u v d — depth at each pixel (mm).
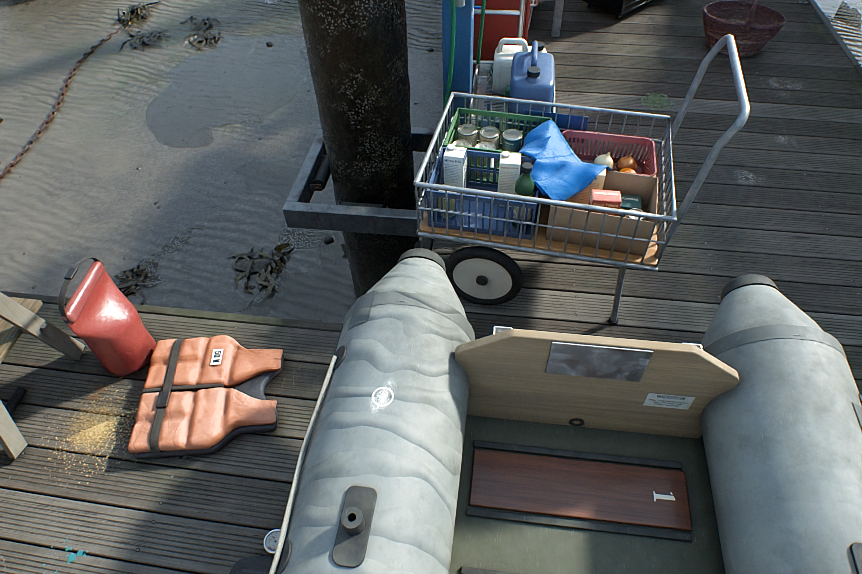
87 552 1674
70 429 1941
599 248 1921
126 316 1960
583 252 1913
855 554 1011
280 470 1827
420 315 1416
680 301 2223
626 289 2271
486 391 1490
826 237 2425
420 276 1547
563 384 1417
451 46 2318
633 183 1962
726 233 2458
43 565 1649
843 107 3065
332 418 1272
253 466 1838
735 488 1219
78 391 2040
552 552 1354
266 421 1874
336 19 2138
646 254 1898
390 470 1159
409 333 1376
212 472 1841
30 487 1809
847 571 1002
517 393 1477
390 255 3101
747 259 2355
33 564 1653
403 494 1139
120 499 1778
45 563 1655
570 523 1388
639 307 2210
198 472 1830
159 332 2204
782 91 3176
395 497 1129
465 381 1423
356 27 2155
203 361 2019
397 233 2724
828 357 1301
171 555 1663
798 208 2547
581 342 1281
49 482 1819
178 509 1753
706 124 2986
